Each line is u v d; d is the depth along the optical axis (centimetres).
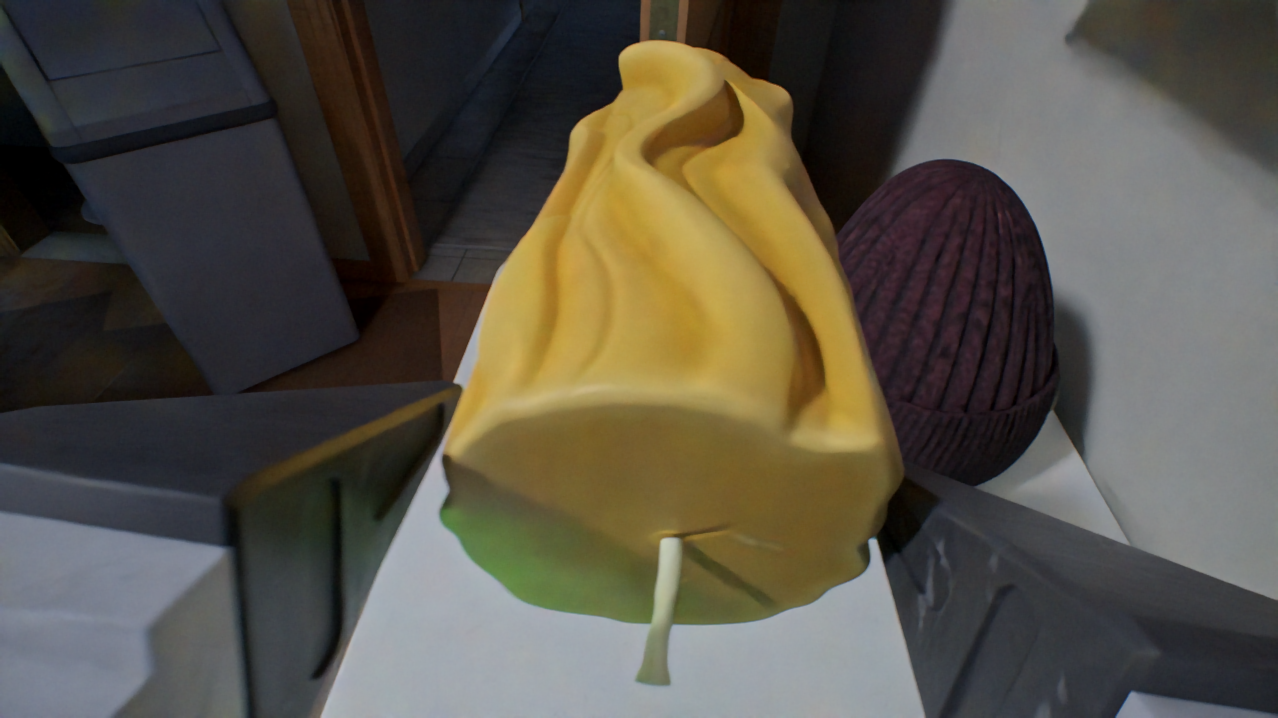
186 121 109.7
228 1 131.5
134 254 115.7
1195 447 36.2
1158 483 38.7
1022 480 41.6
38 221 188.9
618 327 7.4
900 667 32.5
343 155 152.6
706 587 10.0
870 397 7.5
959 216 32.9
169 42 107.9
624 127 13.0
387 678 31.3
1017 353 34.6
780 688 31.5
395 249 172.1
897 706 31.1
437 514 38.2
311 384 149.2
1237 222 34.6
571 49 336.6
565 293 8.6
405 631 33.0
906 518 8.7
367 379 151.1
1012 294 33.6
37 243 187.5
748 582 9.7
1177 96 39.3
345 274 179.2
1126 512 41.1
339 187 161.0
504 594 34.7
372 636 32.7
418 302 173.5
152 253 117.5
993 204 32.9
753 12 125.0
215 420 6.1
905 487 8.7
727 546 8.9
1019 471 42.1
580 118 269.1
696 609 10.7
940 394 35.2
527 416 6.9
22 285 173.4
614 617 11.4
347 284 178.5
